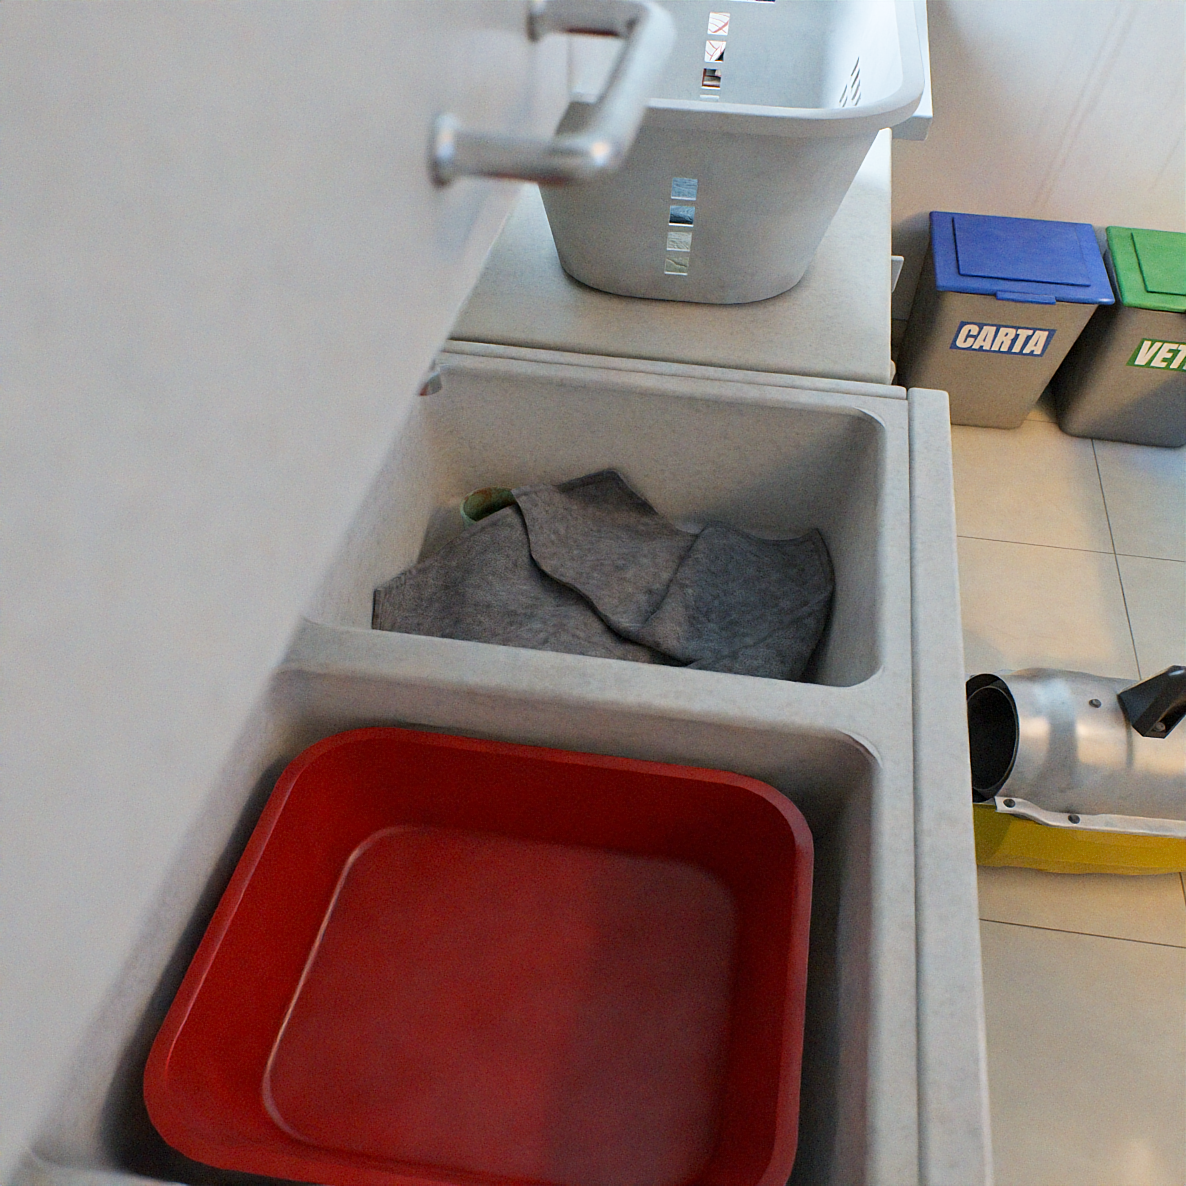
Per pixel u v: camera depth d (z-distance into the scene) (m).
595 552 0.970
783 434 0.928
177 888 0.620
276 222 0.154
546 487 0.999
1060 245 1.975
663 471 0.986
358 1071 0.675
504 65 0.262
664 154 0.854
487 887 0.765
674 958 0.732
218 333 0.143
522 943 0.736
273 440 0.166
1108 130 1.918
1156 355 1.962
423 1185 0.529
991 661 1.760
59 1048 0.135
